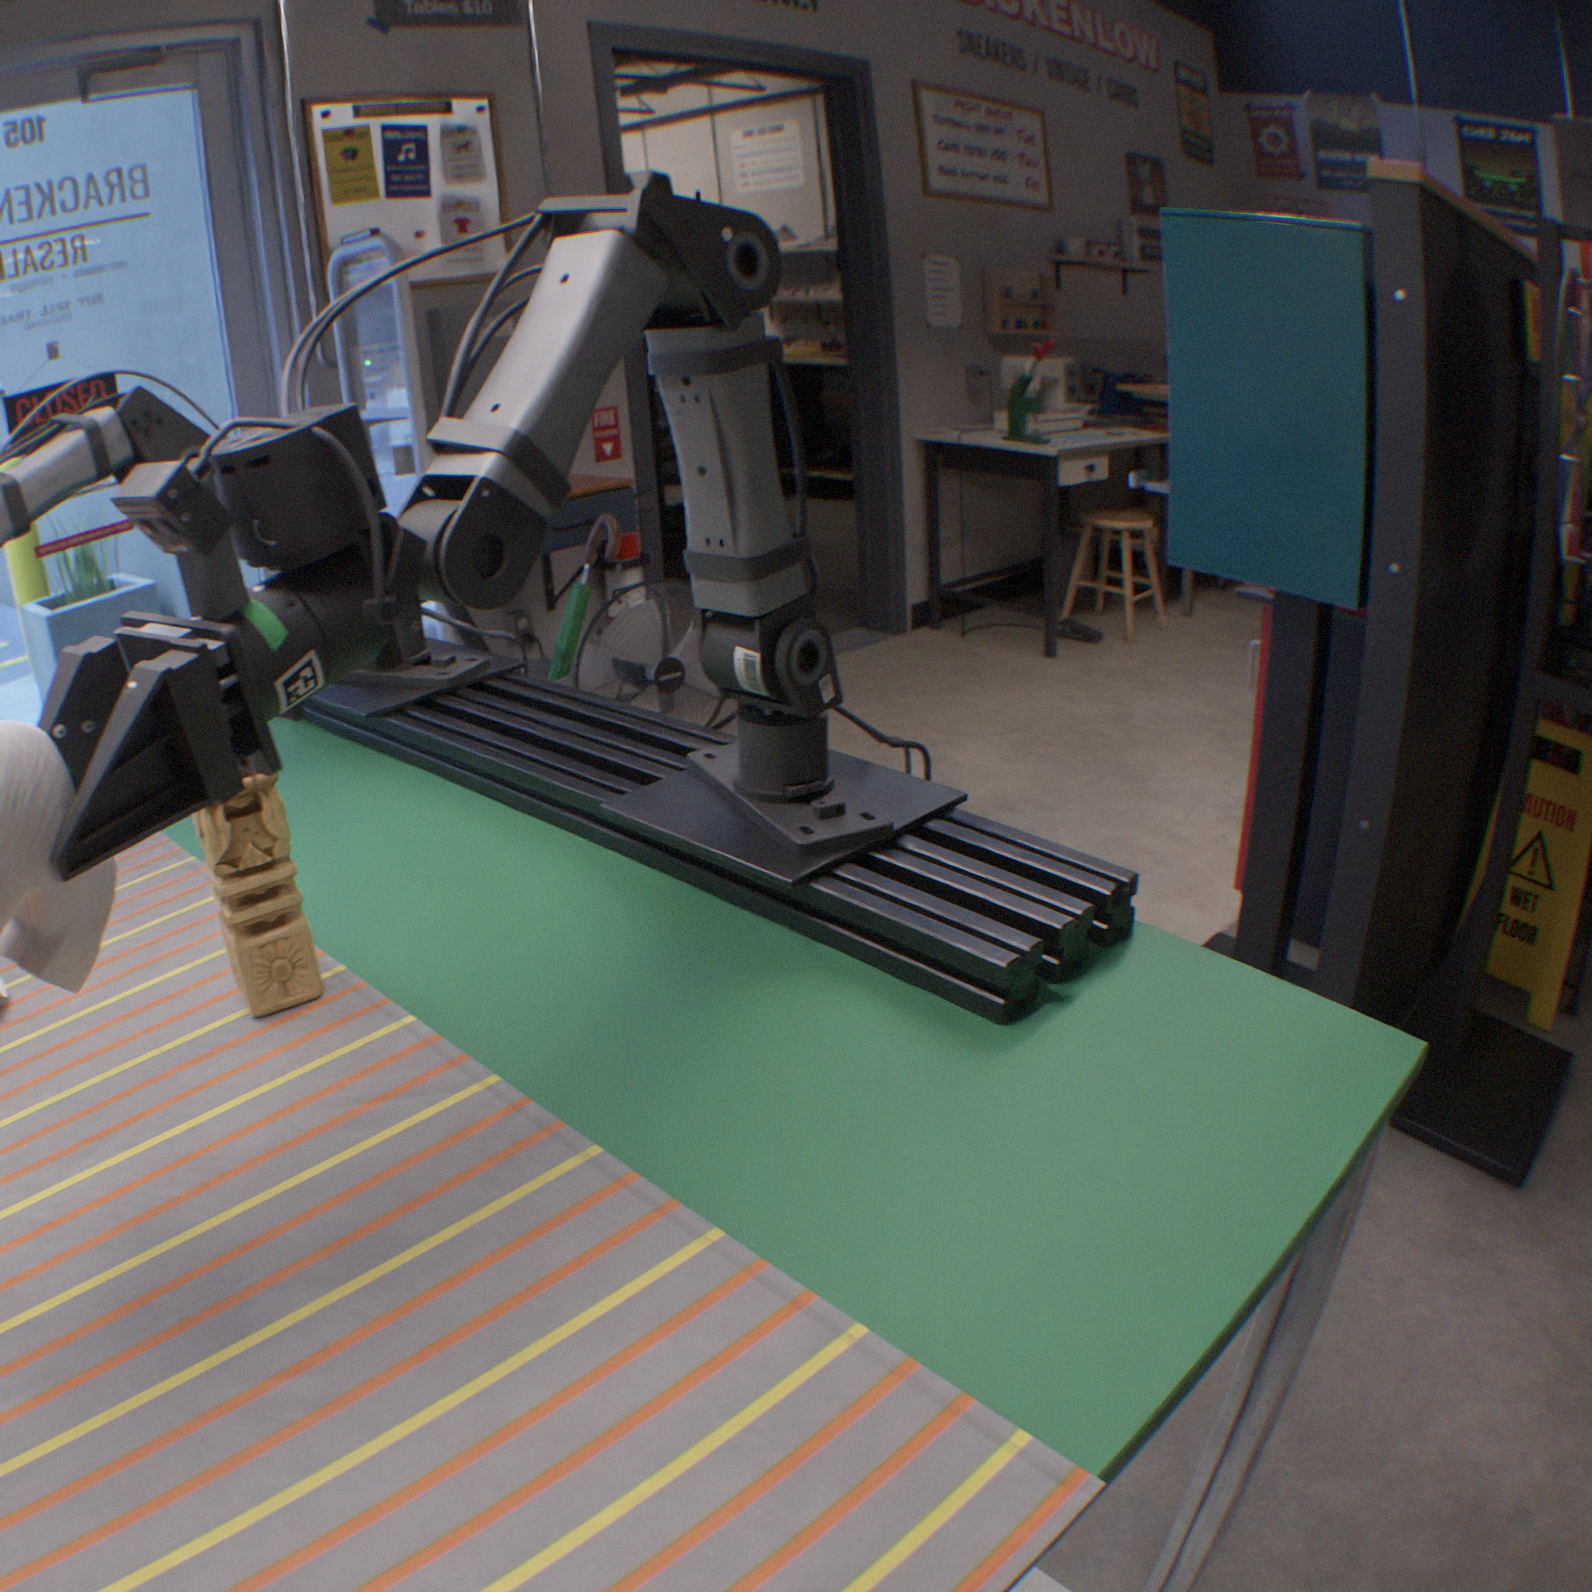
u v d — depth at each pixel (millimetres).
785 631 782
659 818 877
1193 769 3189
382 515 573
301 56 2385
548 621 3497
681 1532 434
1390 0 3604
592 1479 461
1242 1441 787
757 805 856
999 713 3658
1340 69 4082
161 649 521
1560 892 1889
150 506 491
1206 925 2464
